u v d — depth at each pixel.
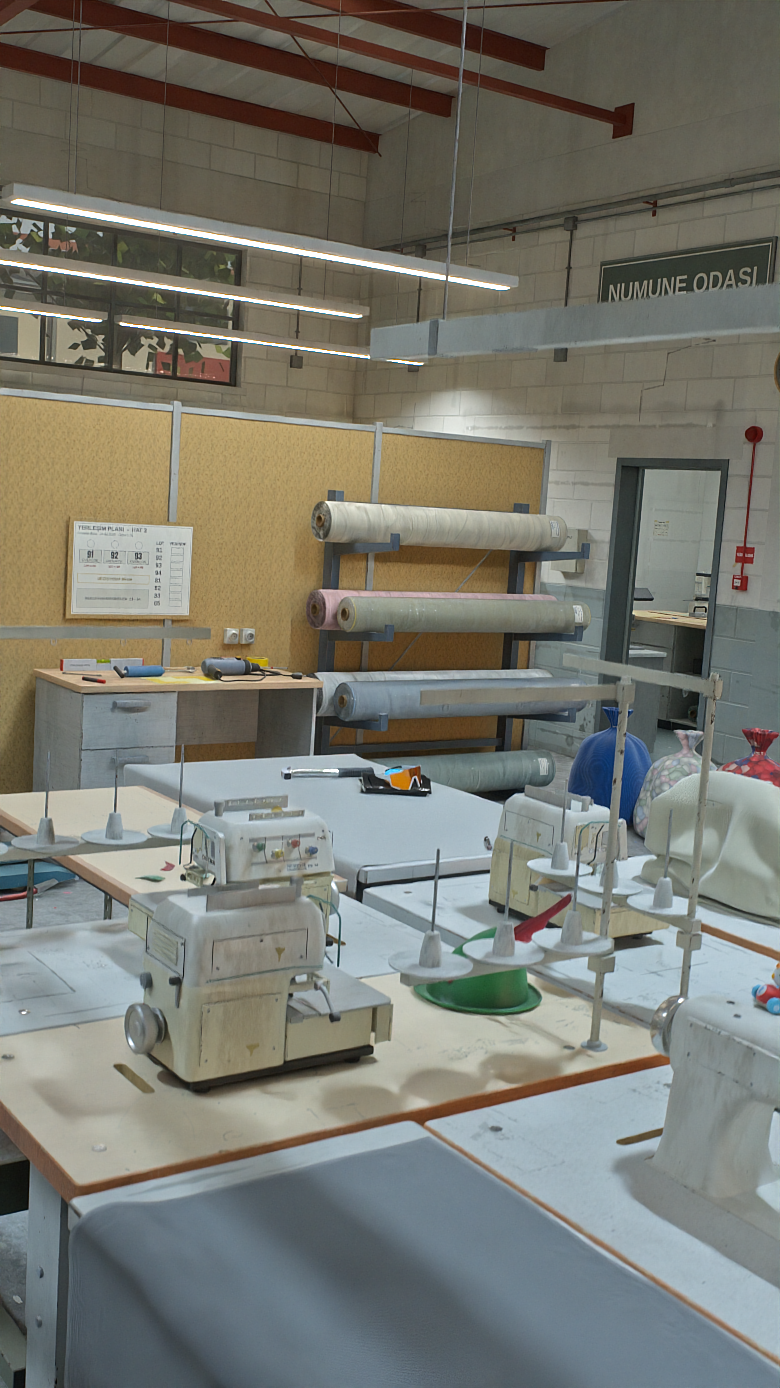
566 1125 2.215
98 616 6.632
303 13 9.646
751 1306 1.735
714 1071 2.034
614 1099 2.326
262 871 2.877
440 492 7.659
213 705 7.023
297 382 12.055
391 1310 1.657
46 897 5.905
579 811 3.209
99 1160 1.990
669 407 9.331
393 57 8.510
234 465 6.944
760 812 3.479
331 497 7.156
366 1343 1.588
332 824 4.075
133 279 7.510
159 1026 2.250
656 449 9.432
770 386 8.645
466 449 7.714
